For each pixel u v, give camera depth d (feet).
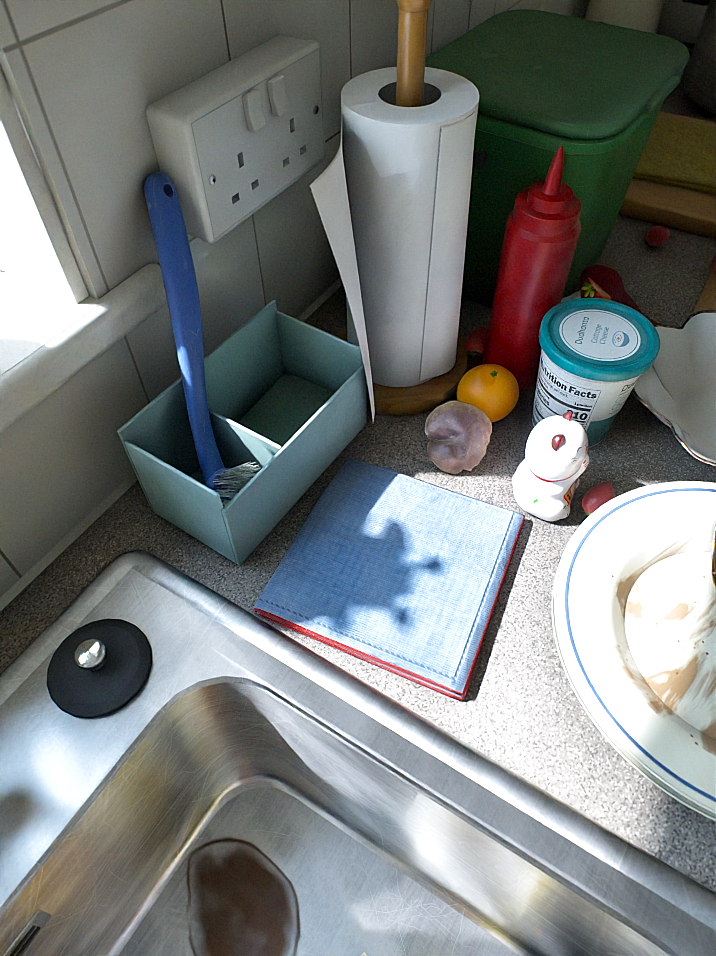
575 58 1.892
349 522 1.662
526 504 1.662
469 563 1.586
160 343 1.673
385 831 1.615
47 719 1.390
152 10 1.268
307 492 1.764
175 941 1.613
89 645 1.399
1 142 1.172
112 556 1.646
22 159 1.192
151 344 1.646
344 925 1.630
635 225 2.551
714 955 1.129
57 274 1.383
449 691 1.410
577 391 1.651
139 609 1.546
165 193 1.443
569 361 1.587
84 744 1.357
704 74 2.999
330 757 1.475
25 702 1.413
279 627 1.522
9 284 1.478
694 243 2.475
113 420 1.641
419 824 1.435
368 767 1.377
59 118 1.197
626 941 1.211
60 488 1.581
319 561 1.590
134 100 1.316
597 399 1.657
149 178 1.399
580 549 1.517
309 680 1.436
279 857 1.723
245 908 1.652
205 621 1.525
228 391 1.747
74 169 1.265
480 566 1.581
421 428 1.902
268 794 1.817
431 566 1.581
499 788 1.293
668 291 2.288
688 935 1.146
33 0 1.076
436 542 1.624
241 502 1.471
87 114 1.241
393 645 1.457
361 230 1.592
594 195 1.856
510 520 1.663
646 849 1.235
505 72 1.836
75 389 1.494
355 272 1.533
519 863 1.255
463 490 1.762
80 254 1.358
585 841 1.235
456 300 1.769
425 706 1.406
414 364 1.872
